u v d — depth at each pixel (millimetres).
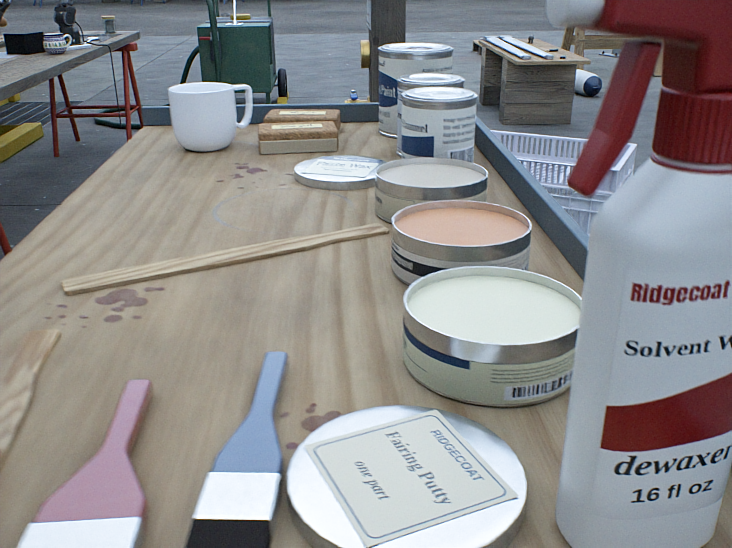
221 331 532
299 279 616
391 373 477
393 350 504
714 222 261
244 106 1174
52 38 3289
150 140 1087
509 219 641
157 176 909
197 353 503
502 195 825
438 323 464
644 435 294
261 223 746
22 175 3857
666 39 242
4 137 4277
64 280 608
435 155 840
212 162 968
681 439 298
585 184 261
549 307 483
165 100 5832
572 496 324
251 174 913
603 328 285
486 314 476
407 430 398
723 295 273
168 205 802
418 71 1034
